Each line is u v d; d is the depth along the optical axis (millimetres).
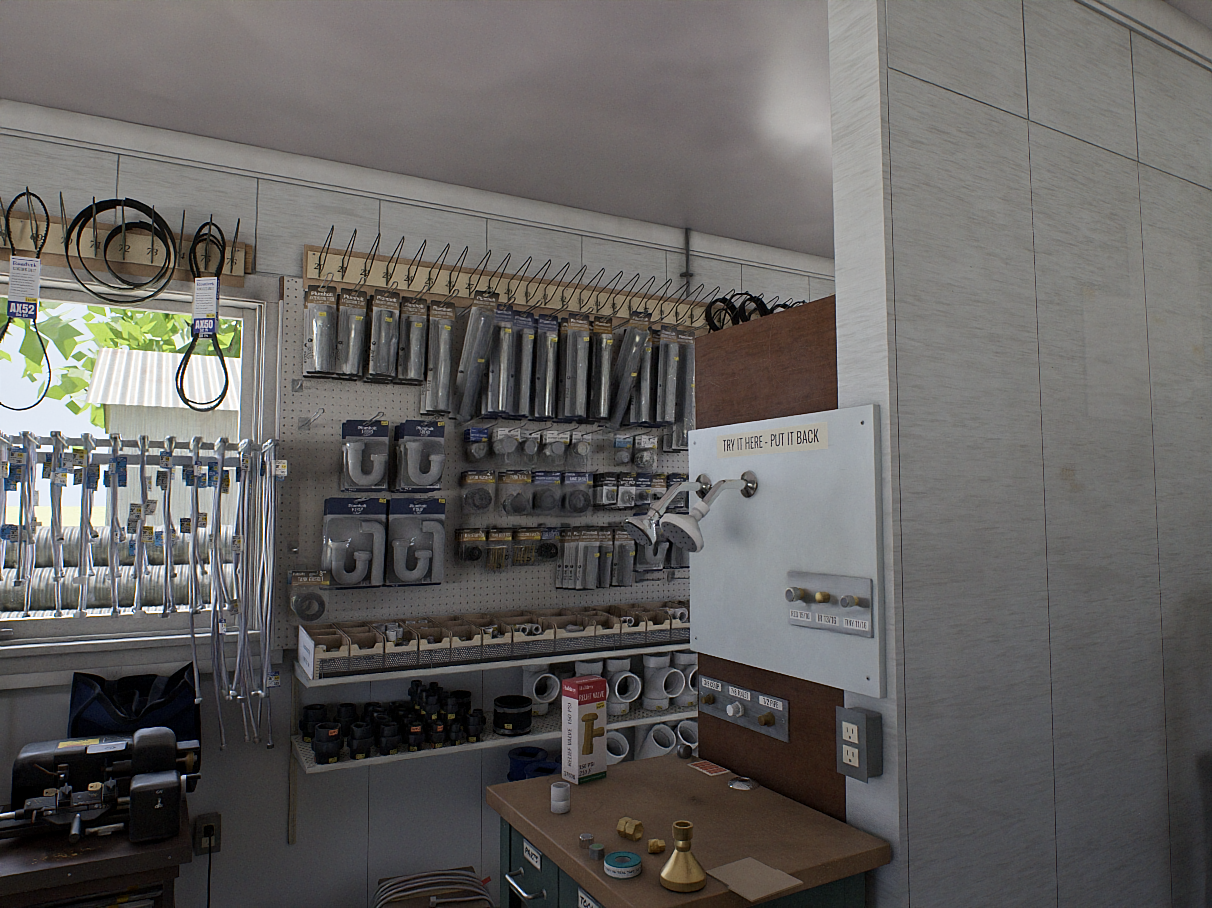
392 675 2530
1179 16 1973
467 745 2625
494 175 2991
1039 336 1634
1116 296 1781
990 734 1485
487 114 2525
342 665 2464
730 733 1763
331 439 2766
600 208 3325
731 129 2629
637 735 3151
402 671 2547
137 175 2568
